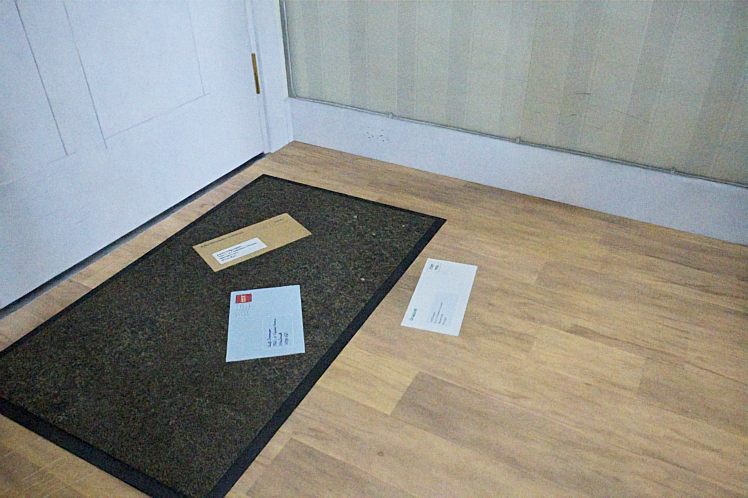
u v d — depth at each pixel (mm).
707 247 1212
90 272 1152
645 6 1098
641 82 1167
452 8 1274
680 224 1258
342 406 872
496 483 765
